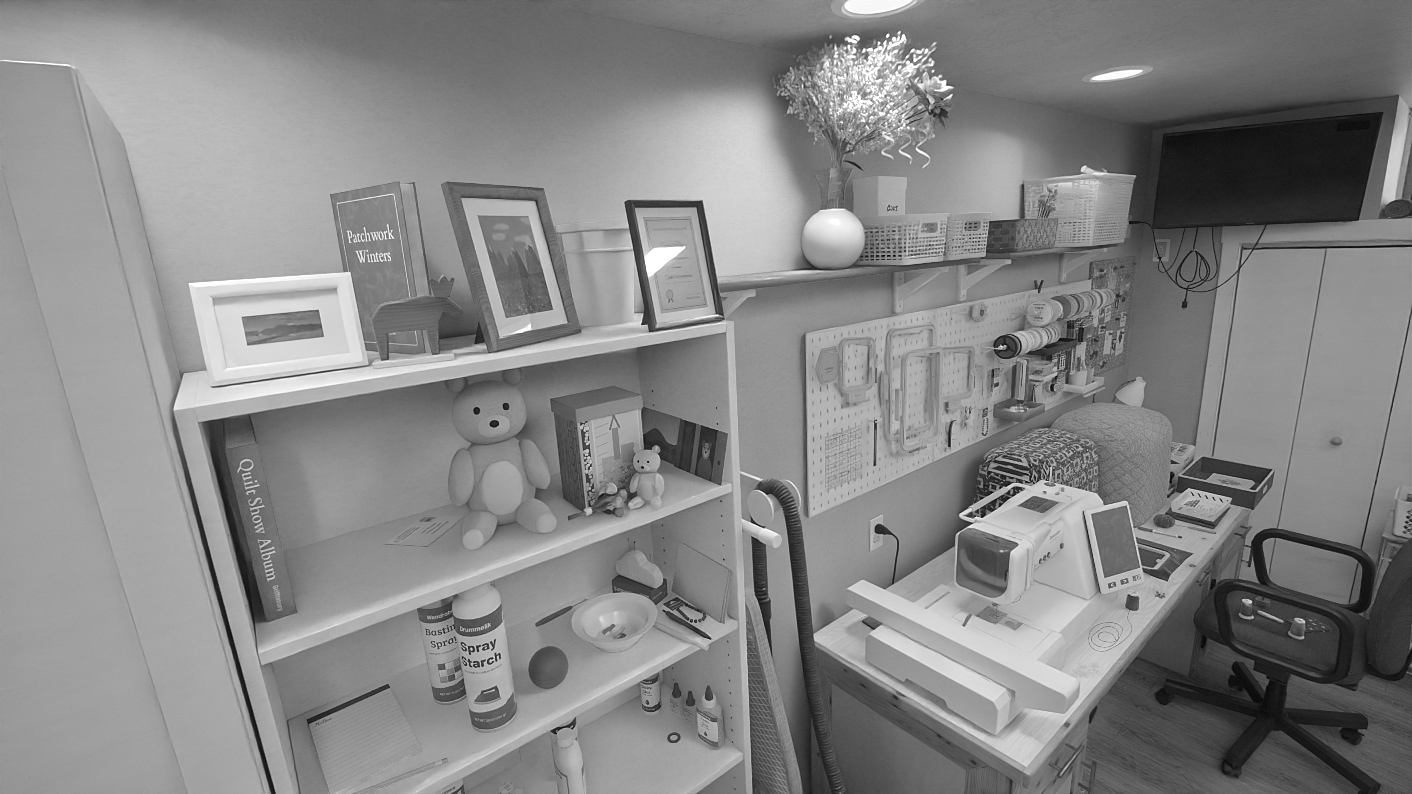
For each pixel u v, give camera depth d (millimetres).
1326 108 2613
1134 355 3369
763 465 1697
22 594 549
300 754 963
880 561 2134
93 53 792
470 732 993
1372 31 1556
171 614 614
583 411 1036
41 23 759
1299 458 2907
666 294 1059
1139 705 2506
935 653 1613
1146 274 3255
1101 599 1851
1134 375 3387
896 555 2055
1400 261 2533
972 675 1523
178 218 871
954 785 1556
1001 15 1334
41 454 544
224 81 879
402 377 788
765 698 1353
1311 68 1937
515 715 1020
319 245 983
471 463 991
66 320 536
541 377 1236
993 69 1789
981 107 2103
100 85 801
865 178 1624
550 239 1038
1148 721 2421
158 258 864
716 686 1366
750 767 1345
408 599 838
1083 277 2841
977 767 1480
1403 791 2039
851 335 1816
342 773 913
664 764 1309
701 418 1224
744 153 1493
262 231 934
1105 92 2174
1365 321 2649
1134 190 3078
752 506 1427
